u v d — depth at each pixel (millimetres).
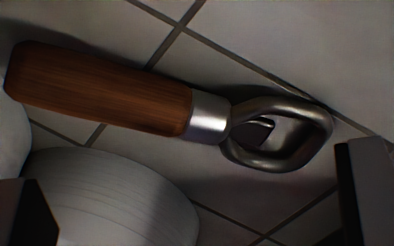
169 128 318
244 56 315
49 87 301
